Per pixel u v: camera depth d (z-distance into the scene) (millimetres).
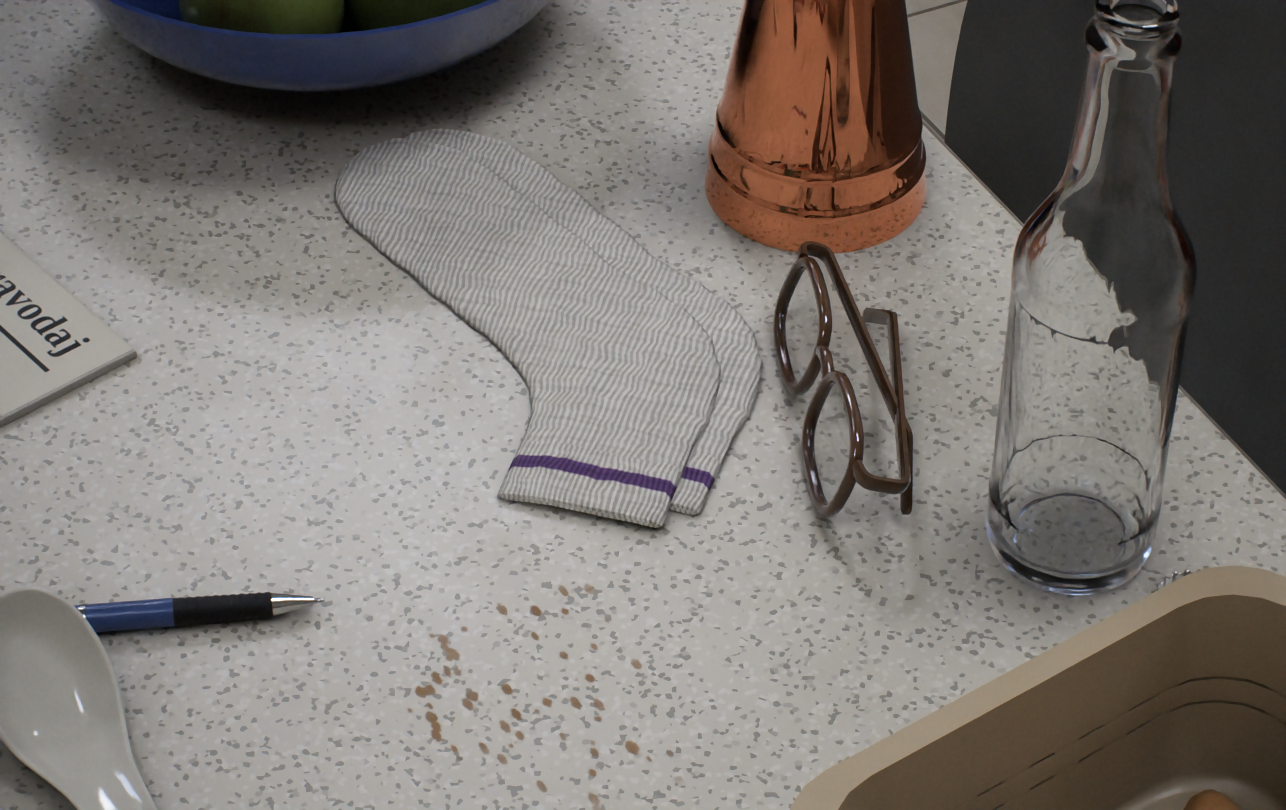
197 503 1133
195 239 1249
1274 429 1398
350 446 1157
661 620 1091
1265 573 1010
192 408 1172
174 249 1244
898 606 1097
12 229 1252
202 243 1247
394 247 1240
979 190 1278
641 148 1297
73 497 1134
